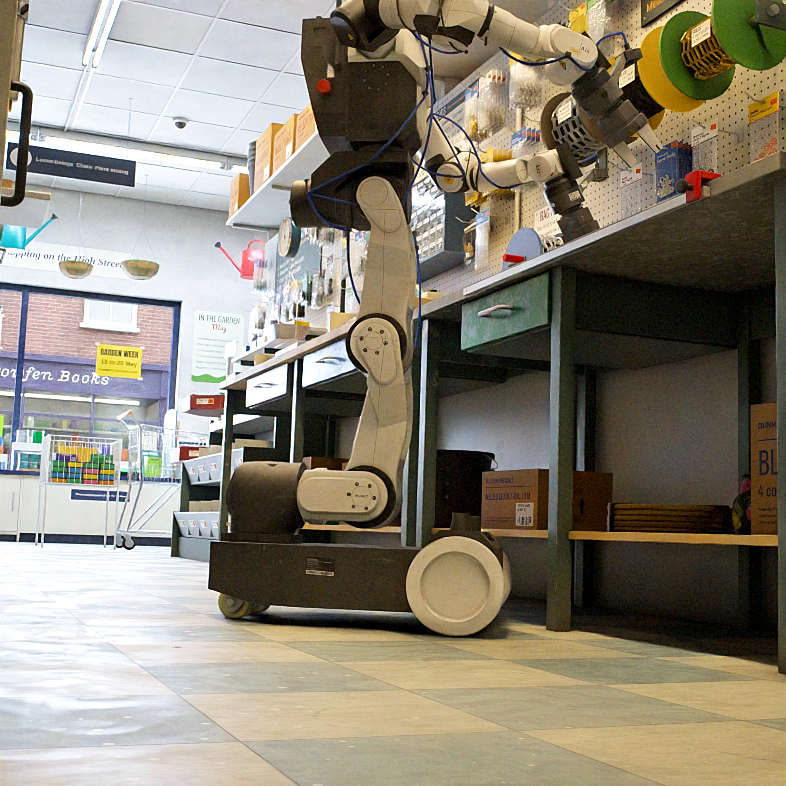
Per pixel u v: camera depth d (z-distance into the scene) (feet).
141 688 4.487
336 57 8.349
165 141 29.322
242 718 3.877
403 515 10.593
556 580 7.913
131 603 9.146
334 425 18.313
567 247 7.842
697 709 4.430
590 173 9.241
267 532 8.188
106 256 34.137
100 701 4.121
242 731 3.631
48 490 30.604
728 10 8.477
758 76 9.201
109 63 24.400
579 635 7.634
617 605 10.519
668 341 8.731
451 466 11.286
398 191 8.425
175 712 3.947
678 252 7.712
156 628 7.066
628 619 9.301
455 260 14.210
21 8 6.240
